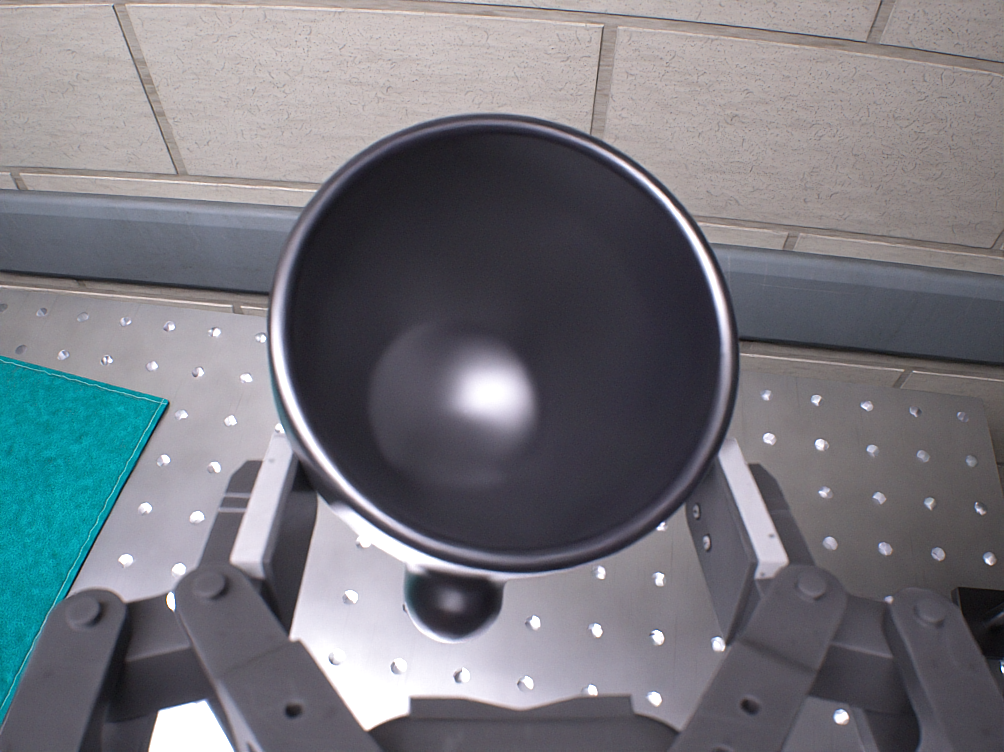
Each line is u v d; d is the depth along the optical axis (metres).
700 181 0.718
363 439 0.207
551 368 0.223
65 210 0.804
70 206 0.801
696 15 0.582
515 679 0.617
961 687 0.107
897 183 0.688
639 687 0.613
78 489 0.699
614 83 0.643
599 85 0.649
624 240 0.184
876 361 0.905
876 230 0.738
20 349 0.797
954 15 0.549
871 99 0.621
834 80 0.612
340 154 0.739
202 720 0.594
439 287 0.217
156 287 0.944
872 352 0.892
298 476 0.149
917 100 0.615
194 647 0.112
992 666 0.617
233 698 0.098
